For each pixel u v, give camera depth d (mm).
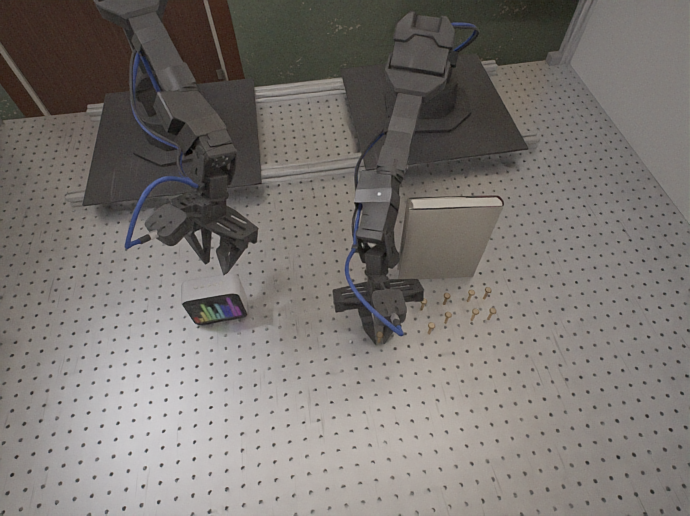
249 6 1836
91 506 684
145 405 765
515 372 786
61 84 2000
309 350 815
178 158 643
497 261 914
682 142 947
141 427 745
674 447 717
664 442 721
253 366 800
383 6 1924
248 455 718
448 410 752
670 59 949
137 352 818
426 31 728
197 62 2013
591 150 1086
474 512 670
